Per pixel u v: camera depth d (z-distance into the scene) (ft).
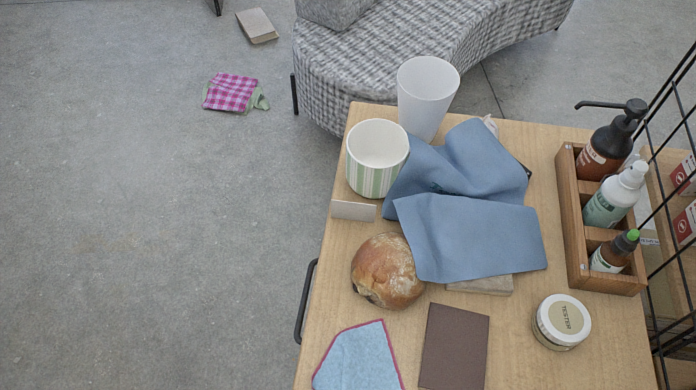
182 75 6.879
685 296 2.135
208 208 5.675
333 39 5.343
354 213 2.282
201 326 4.906
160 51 7.142
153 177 5.902
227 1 7.827
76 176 5.886
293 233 5.512
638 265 2.088
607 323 2.081
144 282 5.154
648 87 6.941
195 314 4.973
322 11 5.232
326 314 2.074
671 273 2.217
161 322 4.922
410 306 2.102
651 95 6.854
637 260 2.101
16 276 5.160
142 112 6.478
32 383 4.574
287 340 4.843
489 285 2.096
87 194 5.748
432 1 5.747
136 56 7.072
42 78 6.788
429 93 2.553
